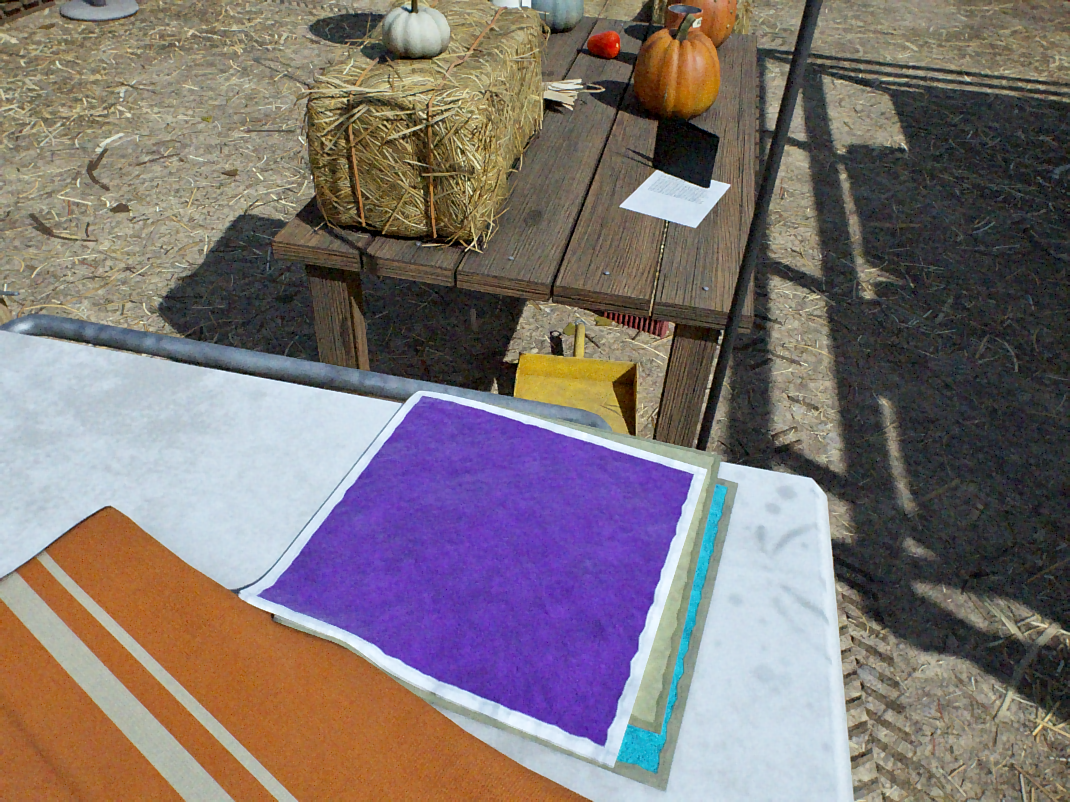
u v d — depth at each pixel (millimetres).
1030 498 1523
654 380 1742
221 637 363
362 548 415
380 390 610
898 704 1182
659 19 2309
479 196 1070
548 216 1226
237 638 362
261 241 2108
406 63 1066
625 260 1137
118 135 2568
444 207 1087
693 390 1161
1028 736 1155
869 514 1471
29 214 2155
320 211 1142
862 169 2655
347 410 504
